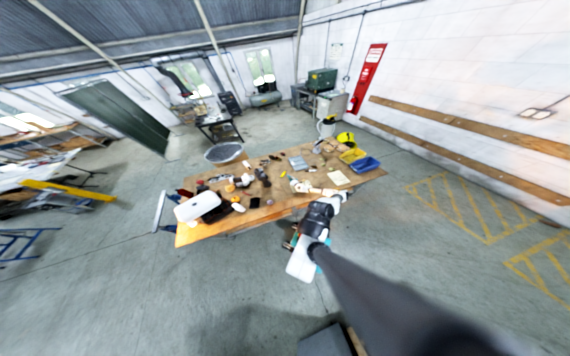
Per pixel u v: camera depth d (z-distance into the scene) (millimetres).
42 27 2249
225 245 1732
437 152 2131
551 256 1308
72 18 2255
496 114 1495
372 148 2740
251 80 4461
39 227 2290
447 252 1422
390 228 1649
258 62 4144
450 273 1306
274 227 1824
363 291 81
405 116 2306
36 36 2320
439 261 1378
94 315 1391
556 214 1472
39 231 2052
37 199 2039
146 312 1361
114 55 2851
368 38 2220
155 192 2564
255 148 3232
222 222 1140
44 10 2028
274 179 1421
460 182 1977
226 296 1377
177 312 1334
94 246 1930
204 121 2810
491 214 1630
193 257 1675
